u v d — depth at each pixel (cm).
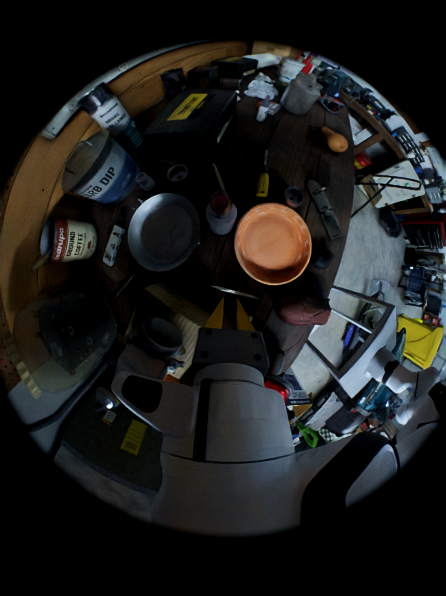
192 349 23.1
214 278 28.4
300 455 5.6
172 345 19.3
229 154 21.4
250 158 23.2
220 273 28.3
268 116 19.4
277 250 26.9
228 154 21.5
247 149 21.5
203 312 28.0
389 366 28.1
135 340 14.7
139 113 14.0
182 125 13.6
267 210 24.8
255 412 5.6
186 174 19.8
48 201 8.6
